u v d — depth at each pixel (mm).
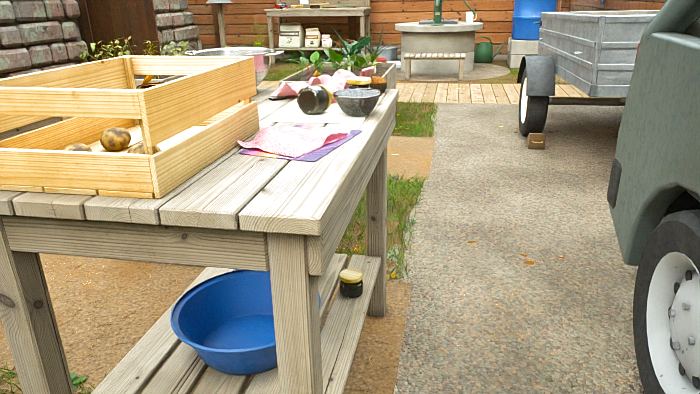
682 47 1266
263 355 1160
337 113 1300
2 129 844
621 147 1671
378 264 1682
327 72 4915
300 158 948
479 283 2015
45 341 958
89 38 5835
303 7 8530
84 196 795
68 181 796
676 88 1286
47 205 781
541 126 3789
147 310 1887
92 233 821
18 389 1526
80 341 1727
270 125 1204
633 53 2686
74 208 773
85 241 830
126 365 1247
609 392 1464
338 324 1381
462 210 2685
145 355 1279
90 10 5760
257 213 719
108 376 1212
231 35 9122
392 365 1583
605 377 1520
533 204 2742
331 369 1217
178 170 820
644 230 1531
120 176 775
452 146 3791
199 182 842
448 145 3818
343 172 875
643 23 2634
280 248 764
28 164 799
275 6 8097
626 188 1604
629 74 2722
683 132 1233
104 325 1807
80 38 5782
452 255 2231
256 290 1427
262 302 1426
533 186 2991
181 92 817
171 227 788
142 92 718
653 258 1423
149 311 1881
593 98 3850
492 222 2540
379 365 1584
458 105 5137
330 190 797
